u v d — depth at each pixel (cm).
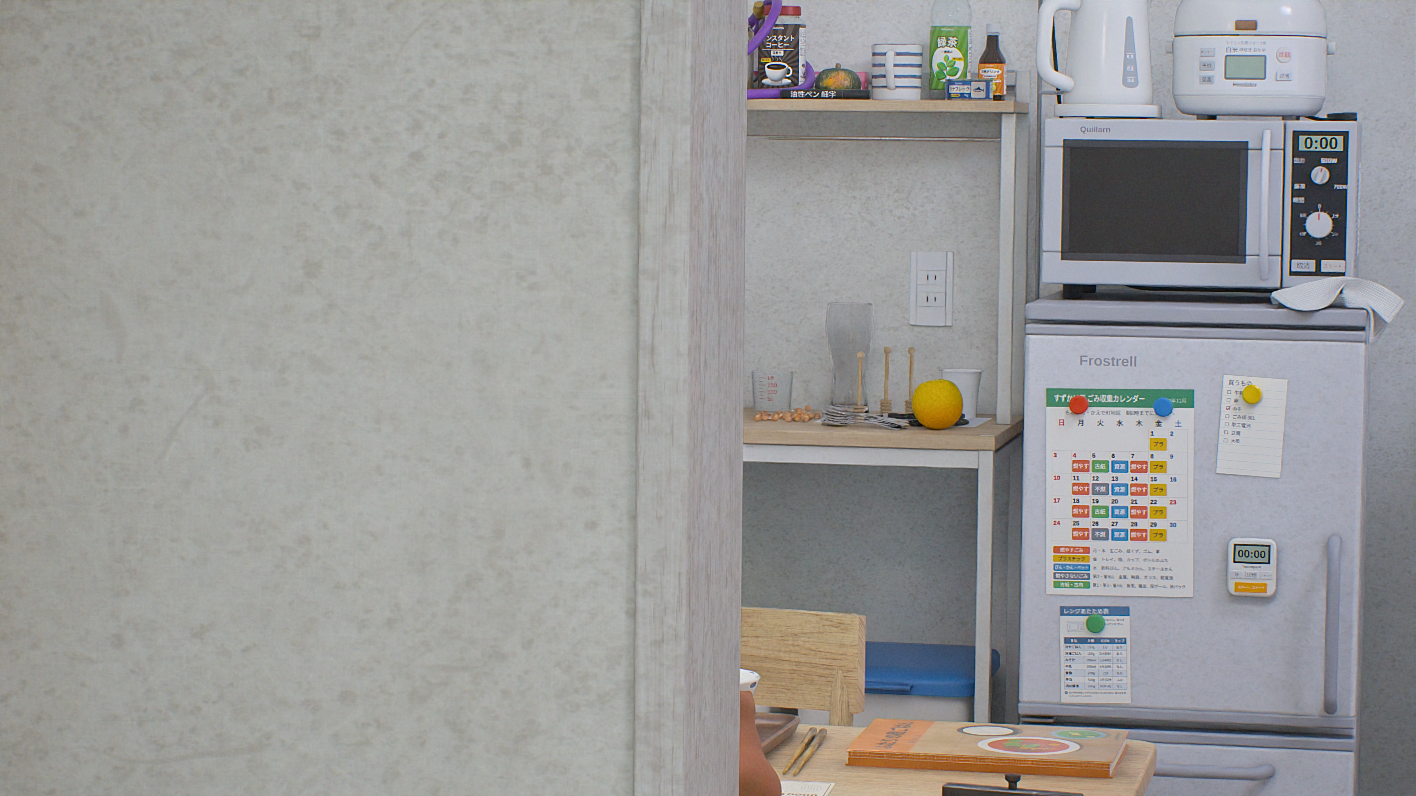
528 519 141.2
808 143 554.9
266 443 143.3
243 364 143.3
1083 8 501.6
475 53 140.2
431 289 141.3
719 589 145.7
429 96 140.8
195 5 142.6
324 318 142.4
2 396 145.7
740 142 147.6
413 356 141.7
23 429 145.6
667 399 138.8
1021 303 546.0
